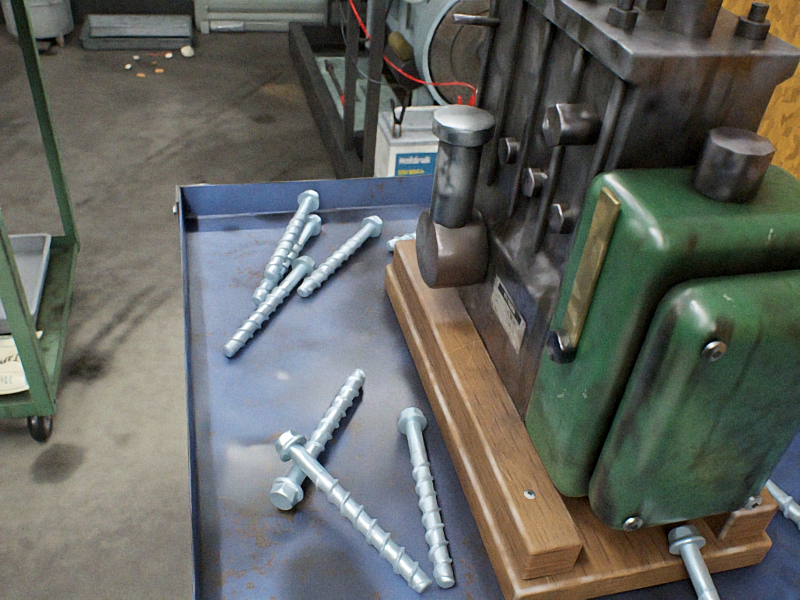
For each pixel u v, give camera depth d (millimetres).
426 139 2021
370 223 670
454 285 481
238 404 501
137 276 1908
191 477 411
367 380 530
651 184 316
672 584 419
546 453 396
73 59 3014
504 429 432
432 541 417
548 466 395
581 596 399
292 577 403
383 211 717
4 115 2566
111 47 3122
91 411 1533
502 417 440
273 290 586
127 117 2634
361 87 2717
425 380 516
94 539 1300
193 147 2496
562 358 352
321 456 471
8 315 1201
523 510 388
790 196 318
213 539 417
